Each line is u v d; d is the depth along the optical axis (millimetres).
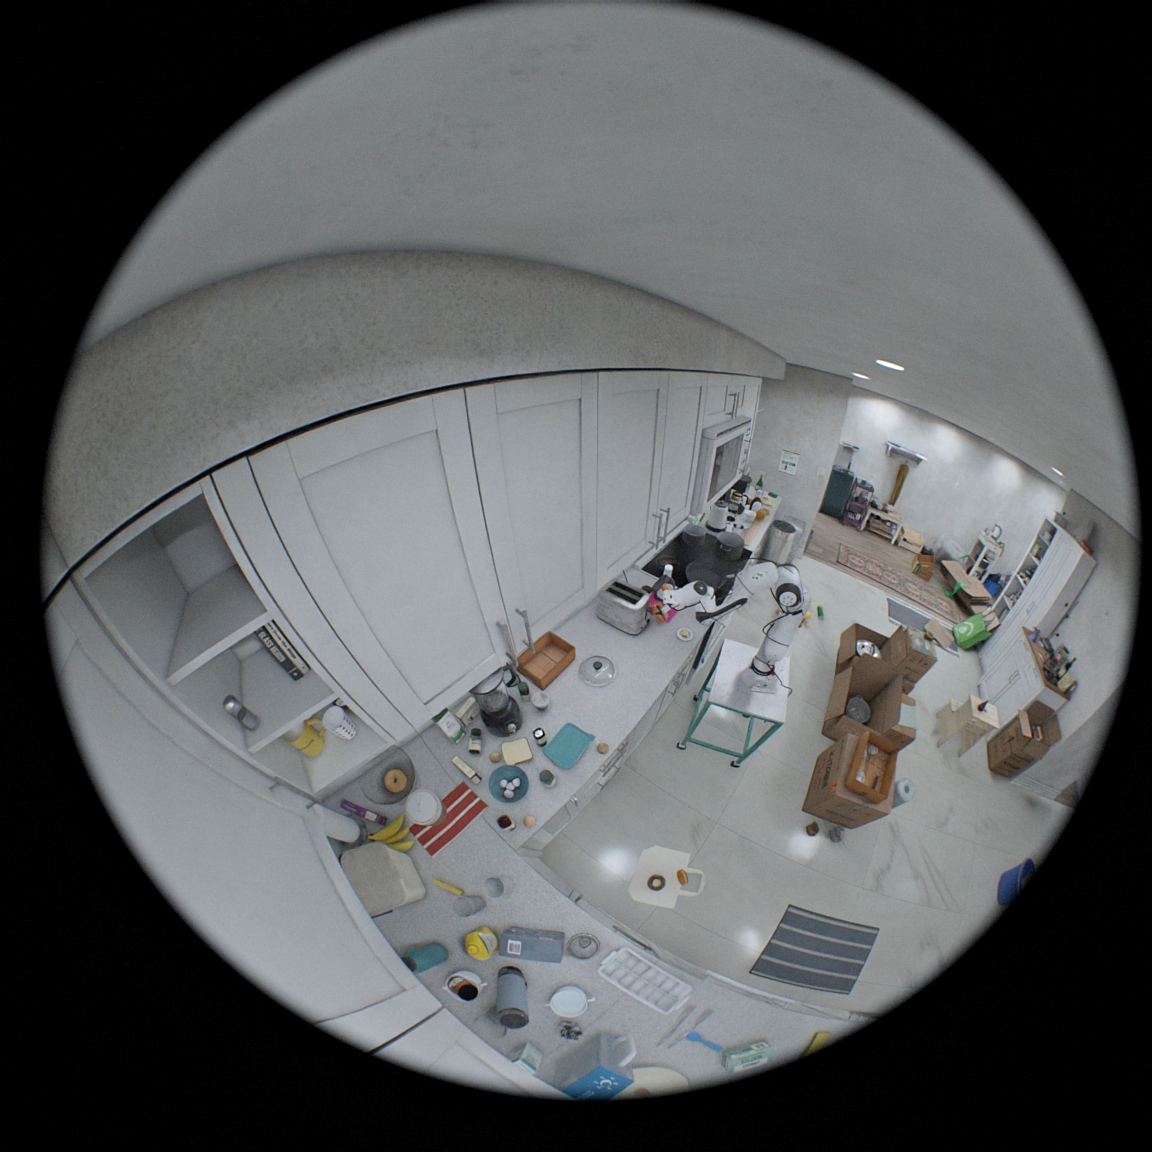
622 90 50
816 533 4134
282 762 381
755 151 85
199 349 117
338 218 125
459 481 532
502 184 154
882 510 3926
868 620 2600
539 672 1360
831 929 540
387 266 246
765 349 1637
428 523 521
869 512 4036
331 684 432
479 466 554
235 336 148
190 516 299
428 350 351
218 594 331
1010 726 792
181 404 123
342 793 757
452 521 560
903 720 1353
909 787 927
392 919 411
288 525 315
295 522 323
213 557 363
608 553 1071
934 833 715
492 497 605
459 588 630
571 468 767
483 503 594
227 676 354
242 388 182
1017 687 889
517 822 808
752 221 194
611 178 155
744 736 1826
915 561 3250
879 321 368
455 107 51
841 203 105
